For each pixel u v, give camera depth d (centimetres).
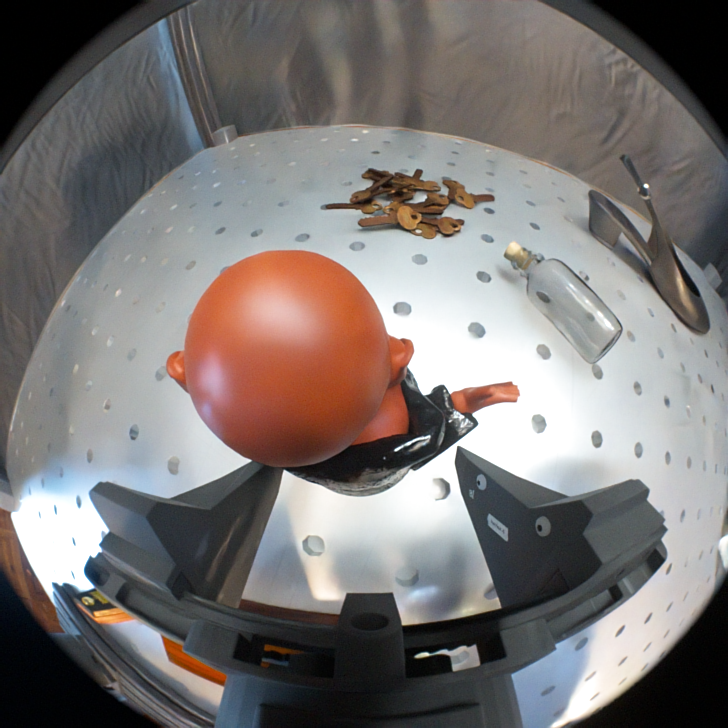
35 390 16.9
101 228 28.5
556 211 24.0
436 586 10.6
